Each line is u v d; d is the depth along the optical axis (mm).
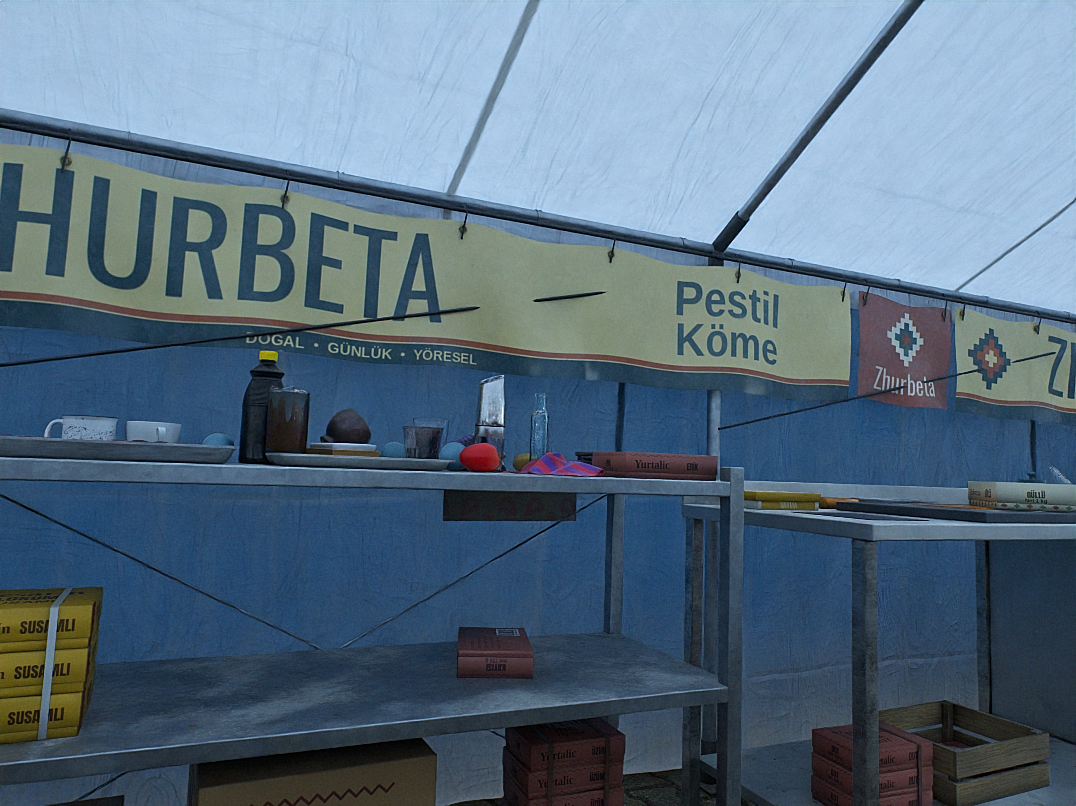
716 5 1686
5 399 1636
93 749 1021
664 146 2010
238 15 1517
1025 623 2313
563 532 2161
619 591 1880
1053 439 3149
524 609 2104
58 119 1641
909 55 1897
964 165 2248
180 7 1493
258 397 1468
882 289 2719
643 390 2328
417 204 2012
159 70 1601
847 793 1627
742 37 1771
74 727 1064
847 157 2159
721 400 2439
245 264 1771
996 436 2995
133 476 1050
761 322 2385
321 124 1765
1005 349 2882
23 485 1645
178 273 1702
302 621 1851
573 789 1492
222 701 1241
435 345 1947
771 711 2416
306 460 1234
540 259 2084
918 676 2690
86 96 1629
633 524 2279
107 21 1501
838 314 2535
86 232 1632
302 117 1742
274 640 1822
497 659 1439
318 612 1879
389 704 1258
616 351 2171
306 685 1346
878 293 2711
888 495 2322
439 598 2006
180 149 1736
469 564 2056
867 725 1426
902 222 2443
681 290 2268
